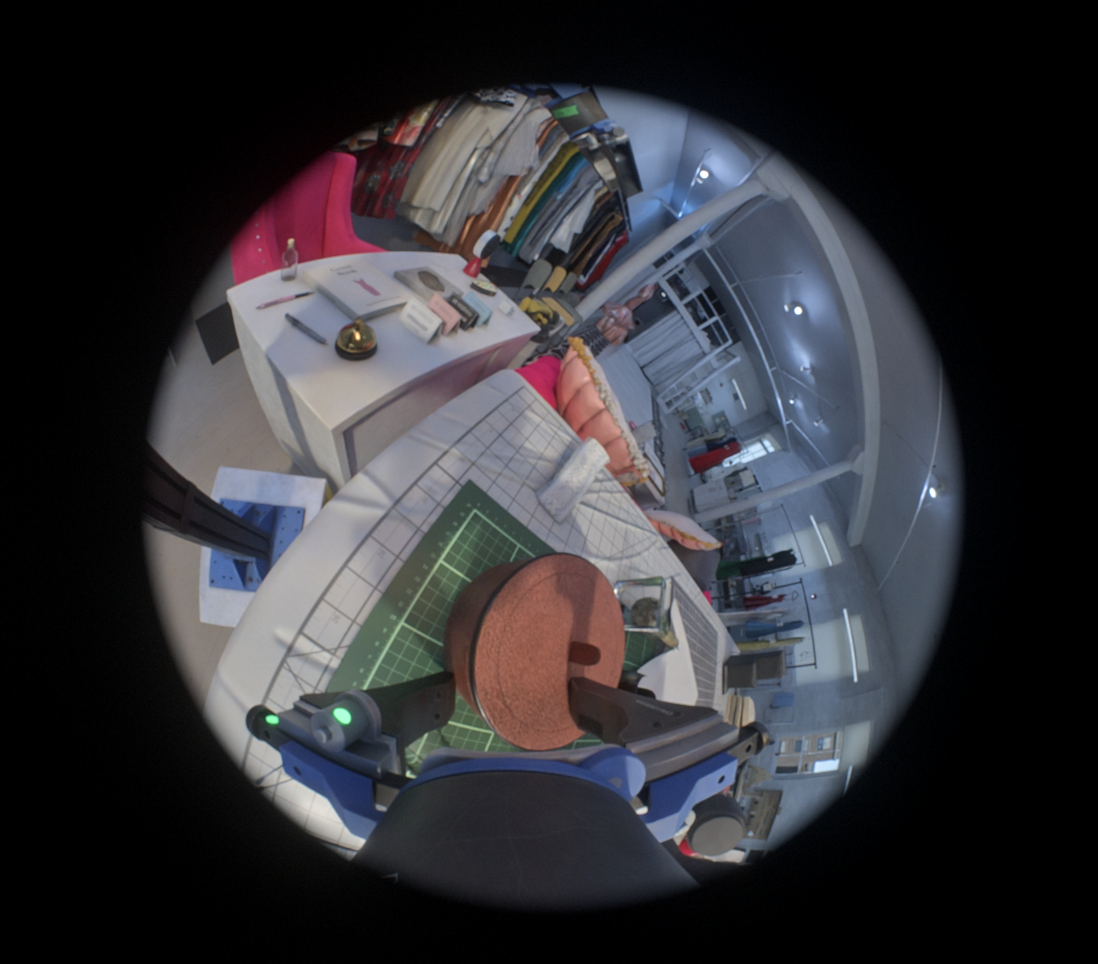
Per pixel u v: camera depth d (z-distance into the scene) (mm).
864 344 934
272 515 278
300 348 209
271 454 529
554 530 232
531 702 94
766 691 2777
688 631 389
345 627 90
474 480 187
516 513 206
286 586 73
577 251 2759
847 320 962
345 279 259
